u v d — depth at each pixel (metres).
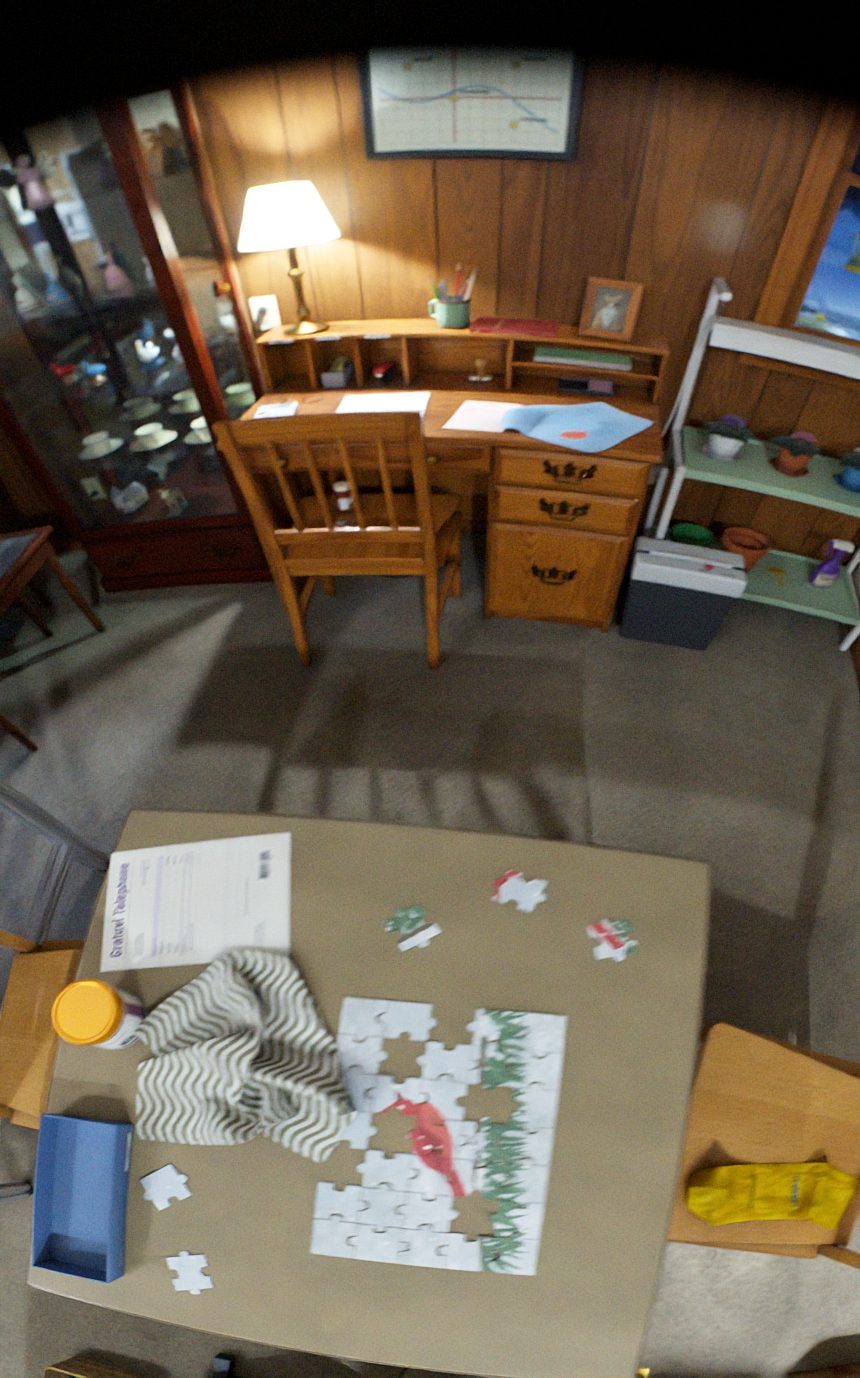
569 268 0.790
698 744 1.723
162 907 0.890
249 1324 0.787
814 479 1.230
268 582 1.853
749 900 1.636
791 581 1.683
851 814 1.689
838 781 1.709
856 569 1.716
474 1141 0.831
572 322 0.965
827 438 1.204
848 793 1.702
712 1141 1.087
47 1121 0.803
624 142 0.413
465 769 1.700
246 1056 0.806
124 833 0.912
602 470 1.124
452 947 0.879
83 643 1.817
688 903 0.892
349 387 1.121
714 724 1.737
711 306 0.820
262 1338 0.784
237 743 1.721
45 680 1.788
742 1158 1.082
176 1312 0.788
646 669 1.773
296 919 0.886
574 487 1.195
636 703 1.747
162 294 0.692
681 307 0.865
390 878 0.897
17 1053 1.111
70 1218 0.807
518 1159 0.827
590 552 1.428
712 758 1.714
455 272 0.825
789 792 1.698
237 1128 0.812
